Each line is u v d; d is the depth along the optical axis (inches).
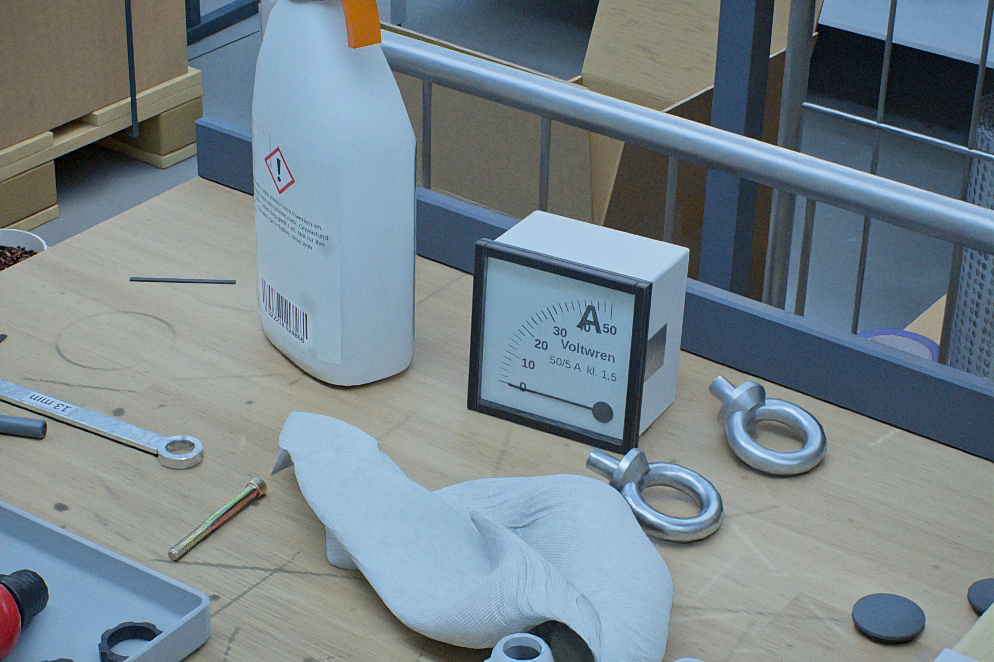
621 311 41.99
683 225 93.41
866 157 142.42
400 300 44.49
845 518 41.28
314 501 38.73
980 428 42.98
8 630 35.80
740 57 82.50
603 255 42.84
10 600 35.91
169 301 48.28
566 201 87.80
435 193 49.91
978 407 42.82
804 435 43.16
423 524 38.70
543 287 42.64
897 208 45.18
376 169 42.66
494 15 163.87
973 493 42.16
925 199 44.95
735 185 84.98
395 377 45.56
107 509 40.93
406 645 37.46
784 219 79.81
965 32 137.30
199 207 52.54
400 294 44.42
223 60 154.57
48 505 40.99
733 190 85.13
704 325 46.18
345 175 42.45
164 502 41.18
